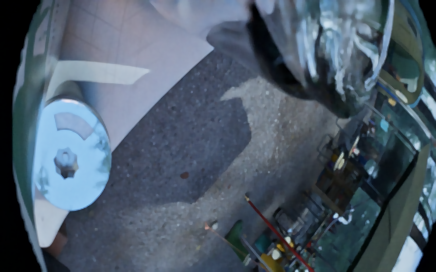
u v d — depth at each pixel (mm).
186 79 1125
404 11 3282
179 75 193
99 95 145
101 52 131
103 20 119
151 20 149
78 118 84
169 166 1329
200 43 192
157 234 1560
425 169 1527
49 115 68
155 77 176
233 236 2400
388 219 3393
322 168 4513
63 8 50
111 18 124
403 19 3101
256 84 1539
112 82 149
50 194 81
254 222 2912
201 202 1761
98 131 96
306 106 2326
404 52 5444
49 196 80
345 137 5176
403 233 1433
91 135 93
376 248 3138
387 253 1536
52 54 50
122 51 144
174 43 173
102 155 103
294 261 3692
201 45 193
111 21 125
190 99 1205
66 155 89
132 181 1164
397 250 1364
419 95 3677
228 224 2343
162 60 173
